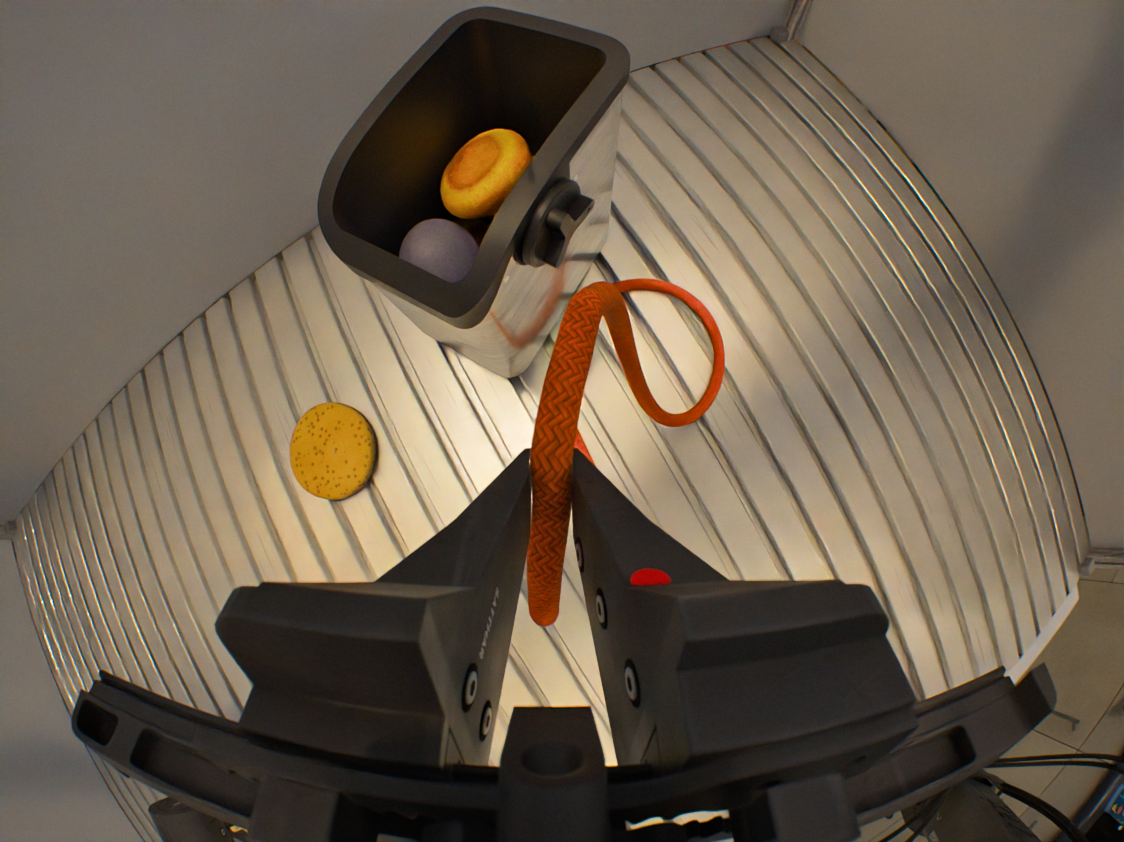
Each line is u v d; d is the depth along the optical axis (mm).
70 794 287
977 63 259
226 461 429
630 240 449
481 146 307
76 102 162
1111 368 268
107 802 346
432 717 54
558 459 111
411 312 344
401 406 425
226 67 234
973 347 400
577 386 115
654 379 416
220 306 456
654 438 421
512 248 230
